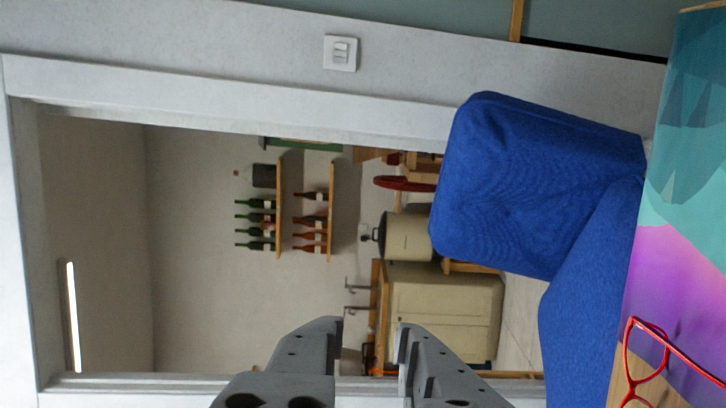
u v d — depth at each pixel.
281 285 5.021
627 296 0.637
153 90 1.662
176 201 4.667
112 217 3.950
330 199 4.678
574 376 1.668
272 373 0.122
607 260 1.514
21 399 1.838
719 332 0.493
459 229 1.916
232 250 4.859
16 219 1.689
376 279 5.127
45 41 1.594
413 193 4.589
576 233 1.867
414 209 5.051
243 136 4.624
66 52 1.611
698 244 0.527
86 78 1.622
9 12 1.560
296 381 0.119
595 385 1.555
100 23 1.606
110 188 3.894
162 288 4.839
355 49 1.740
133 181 4.311
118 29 1.619
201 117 1.762
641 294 0.613
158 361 5.007
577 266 1.685
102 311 3.855
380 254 4.772
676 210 0.562
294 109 1.747
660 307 0.583
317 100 1.752
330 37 1.718
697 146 0.535
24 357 1.803
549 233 1.885
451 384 0.153
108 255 3.912
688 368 0.534
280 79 1.733
